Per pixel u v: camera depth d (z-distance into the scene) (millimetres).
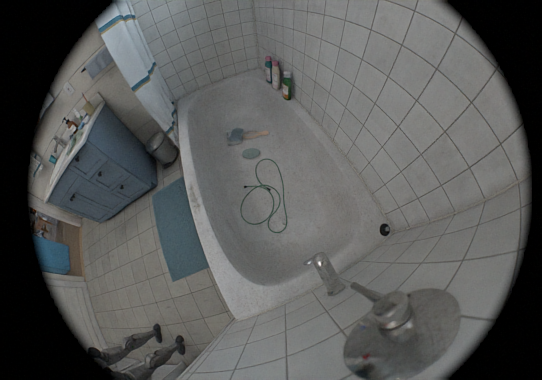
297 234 867
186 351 627
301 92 762
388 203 540
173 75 767
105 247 904
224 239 644
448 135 216
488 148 119
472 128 145
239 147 1114
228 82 1011
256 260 751
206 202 671
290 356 168
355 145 595
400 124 348
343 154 701
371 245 545
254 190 982
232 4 493
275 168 1039
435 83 183
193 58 741
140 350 528
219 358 201
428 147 289
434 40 114
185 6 371
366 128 491
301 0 312
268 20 564
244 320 435
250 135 1127
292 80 771
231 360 189
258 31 730
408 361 54
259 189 984
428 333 67
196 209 617
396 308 110
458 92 140
